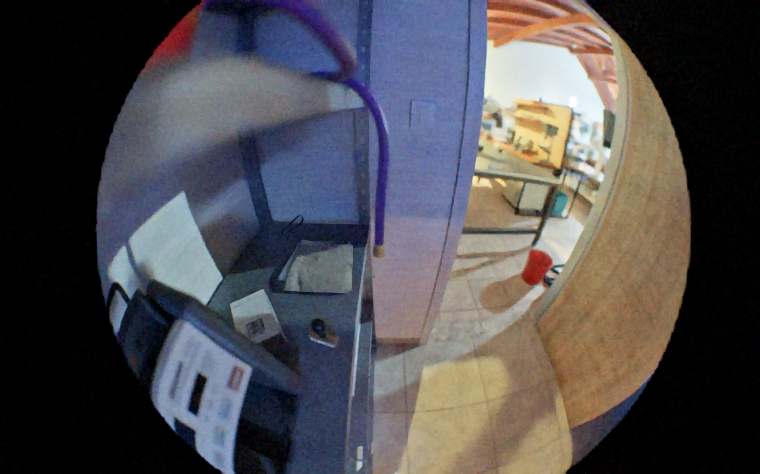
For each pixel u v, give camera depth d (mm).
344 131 528
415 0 309
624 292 500
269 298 393
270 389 206
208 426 62
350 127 522
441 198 646
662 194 282
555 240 2113
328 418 210
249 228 566
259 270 459
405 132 534
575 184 3675
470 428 680
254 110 64
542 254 1570
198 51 182
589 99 3686
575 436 379
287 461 122
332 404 232
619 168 565
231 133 53
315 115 496
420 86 461
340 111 495
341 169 589
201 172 334
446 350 1116
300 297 407
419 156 572
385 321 1020
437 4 314
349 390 257
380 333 1095
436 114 504
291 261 483
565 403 626
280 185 608
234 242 487
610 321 548
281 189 616
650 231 372
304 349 308
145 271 173
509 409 731
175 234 265
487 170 1510
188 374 82
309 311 380
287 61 396
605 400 340
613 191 629
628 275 493
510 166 1705
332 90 166
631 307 433
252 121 64
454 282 1603
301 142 537
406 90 468
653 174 324
